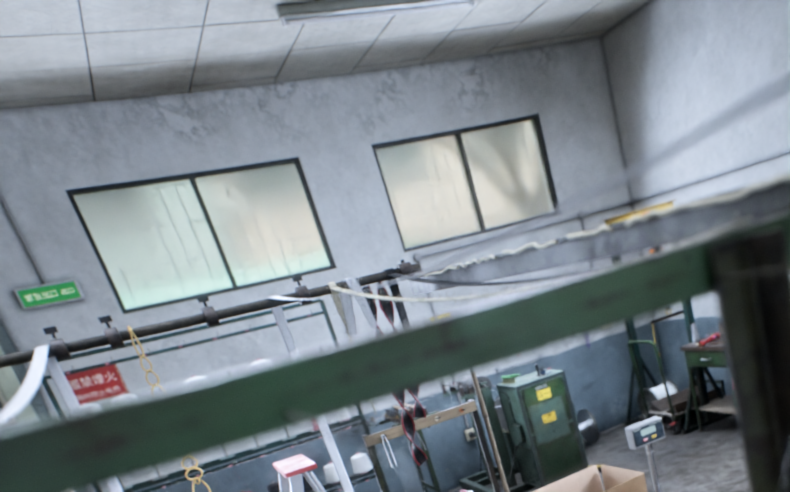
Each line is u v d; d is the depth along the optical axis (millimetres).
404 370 512
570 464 6342
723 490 5563
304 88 6277
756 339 634
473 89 6876
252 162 6187
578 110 7350
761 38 5823
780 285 601
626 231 1005
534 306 548
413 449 1835
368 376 502
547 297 551
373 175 6602
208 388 462
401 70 6584
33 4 4062
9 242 5616
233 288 6273
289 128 6269
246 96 6108
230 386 467
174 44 4930
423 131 6734
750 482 658
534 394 6089
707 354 6656
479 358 535
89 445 440
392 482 7089
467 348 530
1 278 5626
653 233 958
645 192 7526
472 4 5188
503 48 6822
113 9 4280
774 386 645
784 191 764
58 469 436
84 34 4553
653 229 955
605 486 4302
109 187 5829
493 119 6995
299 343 6536
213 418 465
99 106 5725
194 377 5534
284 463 3956
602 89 7428
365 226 6633
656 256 587
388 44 5887
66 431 435
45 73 4998
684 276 602
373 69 6428
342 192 6511
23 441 427
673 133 6924
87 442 440
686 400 7247
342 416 6025
